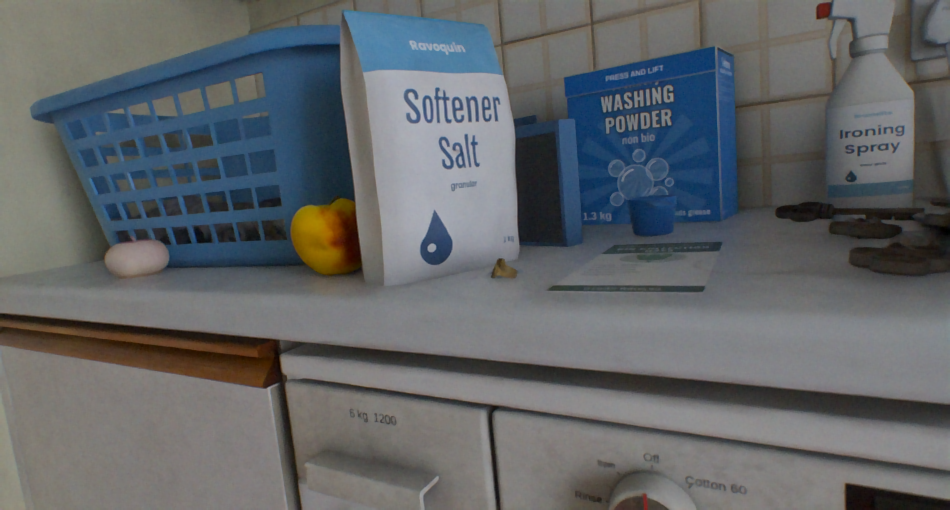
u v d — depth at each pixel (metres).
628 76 0.704
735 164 0.728
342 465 0.464
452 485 0.428
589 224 0.772
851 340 0.263
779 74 0.760
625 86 0.709
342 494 0.456
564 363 0.341
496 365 0.423
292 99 0.571
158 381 0.619
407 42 0.460
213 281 0.589
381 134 0.440
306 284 0.510
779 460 0.307
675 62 0.669
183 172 0.991
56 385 0.754
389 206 0.447
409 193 0.449
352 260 0.536
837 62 0.726
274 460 0.535
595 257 0.498
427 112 0.449
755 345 0.284
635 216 0.610
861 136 0.606
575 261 0.491
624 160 0.728
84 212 0.967
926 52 0.673
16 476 0.877
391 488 0.426
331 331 0.438
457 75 0.477
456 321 0.376
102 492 0.735
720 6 0.782
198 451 0.601
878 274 0.338
